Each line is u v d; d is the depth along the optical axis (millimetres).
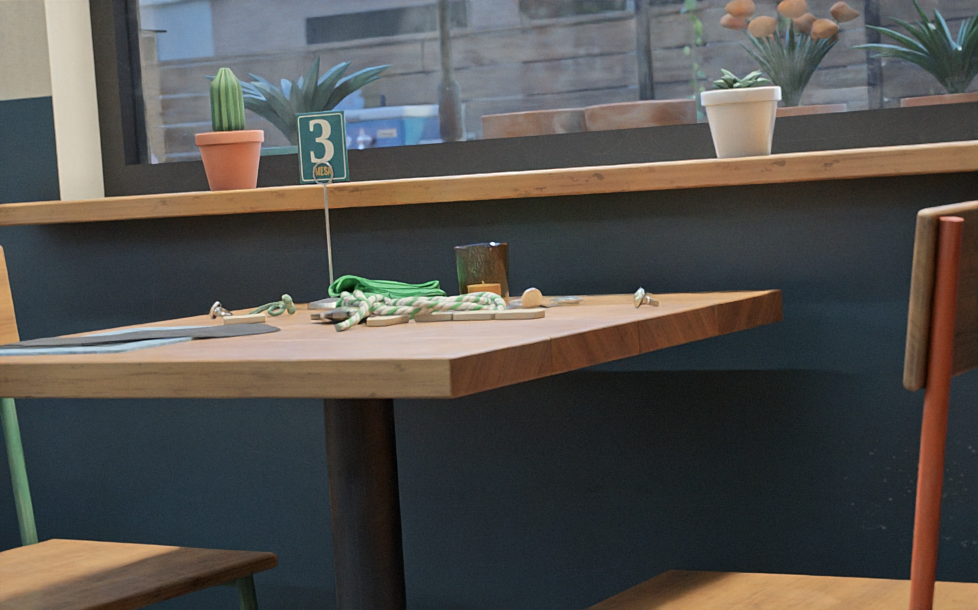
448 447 2737
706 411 2535
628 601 2161
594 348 2018
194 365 1951
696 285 2527
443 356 1808
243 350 2018
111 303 3020
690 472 2554
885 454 2420
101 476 3059
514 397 2677
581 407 2626
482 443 2708
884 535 2430
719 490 2535
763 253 2478
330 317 2289
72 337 2242
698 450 2545
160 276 2968
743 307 2304
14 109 3085
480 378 1843
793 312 2464
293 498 2878
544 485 2665
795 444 2478
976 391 2357
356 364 1853
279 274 2857
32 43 3055
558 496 2655
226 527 2944
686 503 2560
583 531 2640
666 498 2574
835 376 2444
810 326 2455
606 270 2590
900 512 2417
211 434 2944
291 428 2869
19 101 3078
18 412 3134
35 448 3122
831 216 2429
